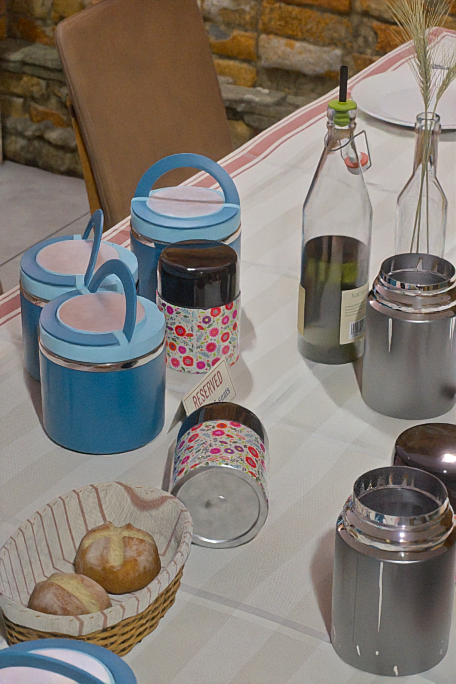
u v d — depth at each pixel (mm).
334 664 1604
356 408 2012
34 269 1995
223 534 1755
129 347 1854
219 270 2025
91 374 1858
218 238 2129
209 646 1625
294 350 2133
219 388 1997
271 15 4182
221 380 2003
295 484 1869
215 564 1739
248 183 2584
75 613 1590
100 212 2004
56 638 1560
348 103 1986
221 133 3300
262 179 2598
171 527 1717
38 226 4251
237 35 4255
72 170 4507
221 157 3302
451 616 1604
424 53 2000
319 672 1594
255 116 4170
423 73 2016
